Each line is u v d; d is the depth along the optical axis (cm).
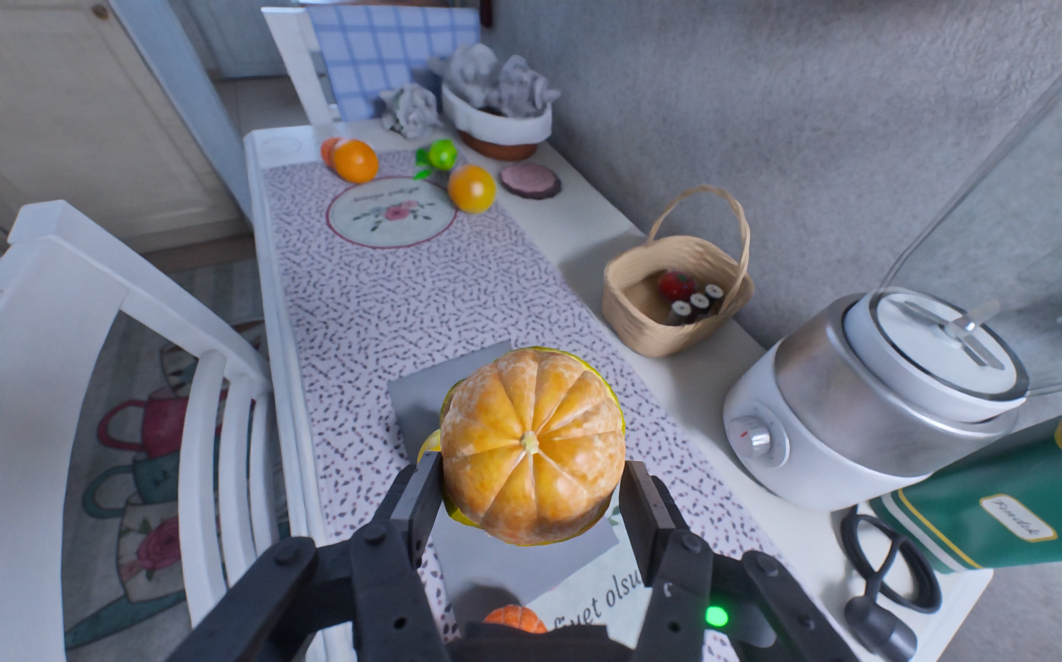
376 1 105.9
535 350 15.2
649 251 53.6
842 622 32.8
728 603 9.5
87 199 123.6
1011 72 28.9
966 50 30.5
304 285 50.1
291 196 62.0
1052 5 26.5
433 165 70.3
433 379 42.9
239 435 42.7
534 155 81.0
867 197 39.4
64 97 105.9
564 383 12.6
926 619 33.7
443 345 46.6
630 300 54.7
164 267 143.6
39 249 28.1
